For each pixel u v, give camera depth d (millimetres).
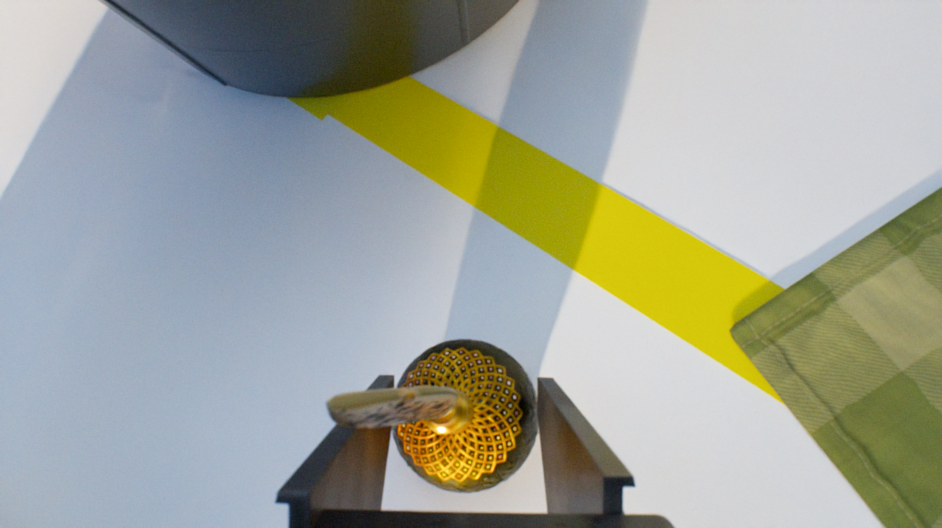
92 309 214
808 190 179
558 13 219
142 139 237
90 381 204
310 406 186
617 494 75
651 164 192
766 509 153
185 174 227
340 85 215
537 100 208
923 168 175
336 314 195
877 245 169
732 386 165
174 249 216
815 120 186
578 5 218
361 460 102
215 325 202
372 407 73
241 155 225
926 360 156
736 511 155
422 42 202
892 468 150
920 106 181
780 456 157
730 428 161
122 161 235
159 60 250
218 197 220
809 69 193
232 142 228
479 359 147
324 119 223
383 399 74
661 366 170
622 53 208
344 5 168
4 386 210
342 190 211
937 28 189
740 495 156
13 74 266
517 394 144
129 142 238
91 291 217
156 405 196
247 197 218
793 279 171
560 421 110
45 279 223
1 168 247
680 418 165
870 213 173
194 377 197
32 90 260
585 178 194
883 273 166
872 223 172
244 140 227
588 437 93
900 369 157
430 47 207
